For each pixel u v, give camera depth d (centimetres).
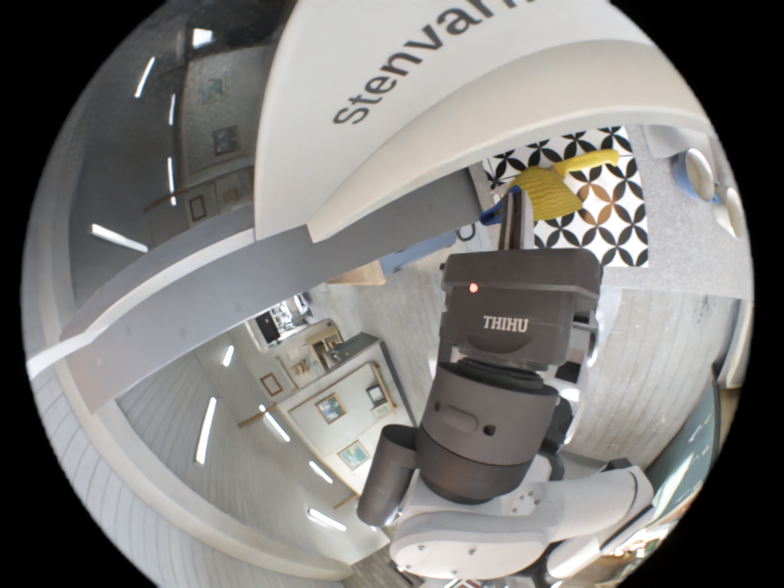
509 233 12.7
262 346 902.2
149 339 13.5
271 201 8.0
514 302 10.6
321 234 19.1
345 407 309.9
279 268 23.3
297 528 134.9
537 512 6.4
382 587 66.7
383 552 114.9
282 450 322.3
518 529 5.4
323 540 149.9
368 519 10.5
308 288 25.6
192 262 9.6
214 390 207.8
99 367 7.1
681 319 31.5
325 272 26.7
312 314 784.0
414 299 236.5
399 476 11.1
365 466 338.5
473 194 45.8
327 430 291.8
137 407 56.7
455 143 6.0
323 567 70.8
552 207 17.5
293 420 263.2
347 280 140.9
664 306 43.6
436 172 7.8
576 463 100.7
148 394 76.2
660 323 47.1
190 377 160.7
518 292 10.6
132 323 11.9
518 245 12.0
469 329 12.5
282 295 23.7
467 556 5.1
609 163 17.4
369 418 337.2
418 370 299.7
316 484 343.6
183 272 10.2
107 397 7.2
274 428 374.9
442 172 8.1
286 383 529.1
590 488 6.6
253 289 21.6
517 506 10.3
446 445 9.2
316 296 604.0
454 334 13.2
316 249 25.8
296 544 102.8
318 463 522.2
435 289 202.8
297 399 268.0
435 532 6.5
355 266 29.2
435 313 218.0
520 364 9.3
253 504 112.0
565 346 8.1
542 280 9.3
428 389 300.7
